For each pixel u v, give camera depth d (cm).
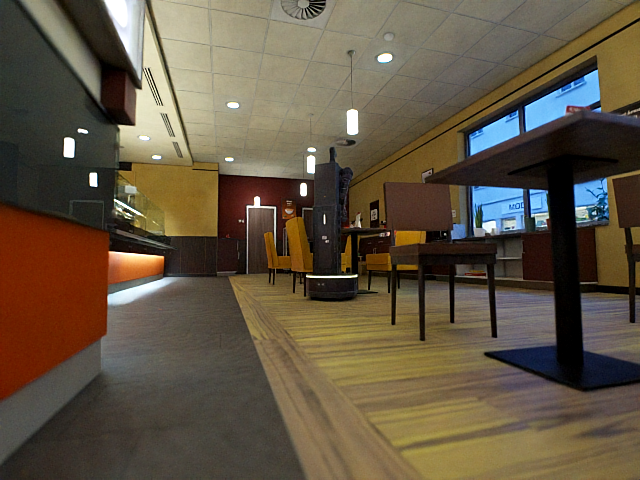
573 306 114.7
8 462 61.5
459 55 430.1
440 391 95.5
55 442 68.8
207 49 413.6
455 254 160.5
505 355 126.3
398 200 203.2
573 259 115.6
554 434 70.6
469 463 61.1
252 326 194.8
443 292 389.1
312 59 437.2
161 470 59.8
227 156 840.5
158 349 144.1
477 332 172.8
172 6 341.7
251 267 1027.2
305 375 110.4
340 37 393.8
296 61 441.3
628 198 190.8
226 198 1010.0
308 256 357.8
